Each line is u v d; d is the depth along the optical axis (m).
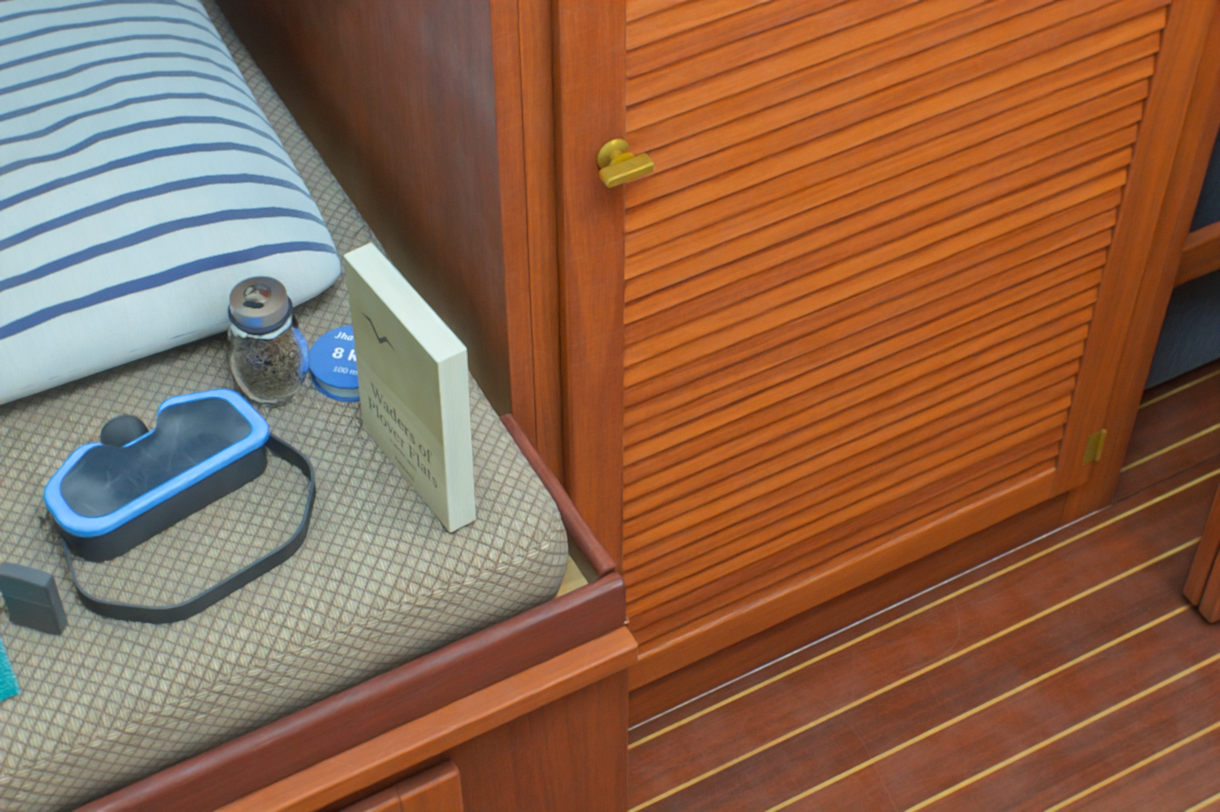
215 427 1.471
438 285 1.688
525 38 1.373
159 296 1.523
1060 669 2.108
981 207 1.738
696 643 1.980
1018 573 2.188
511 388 1.612
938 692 2.090
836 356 1.776
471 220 1.543
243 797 1.457
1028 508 2.162
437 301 1.708
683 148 1.504
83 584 1.438
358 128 1.730
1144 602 2.163
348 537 1.464
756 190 1.578
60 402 1.550
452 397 1.368
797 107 1.535
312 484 1.470
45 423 1.537
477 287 1.592
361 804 1.529
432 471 1.439
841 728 2.062
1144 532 2.224
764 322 1.694
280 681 1.432
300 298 1.565
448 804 1.570
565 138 1.431
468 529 1.475
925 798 2.010
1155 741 2.052
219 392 1.492
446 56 1.455
